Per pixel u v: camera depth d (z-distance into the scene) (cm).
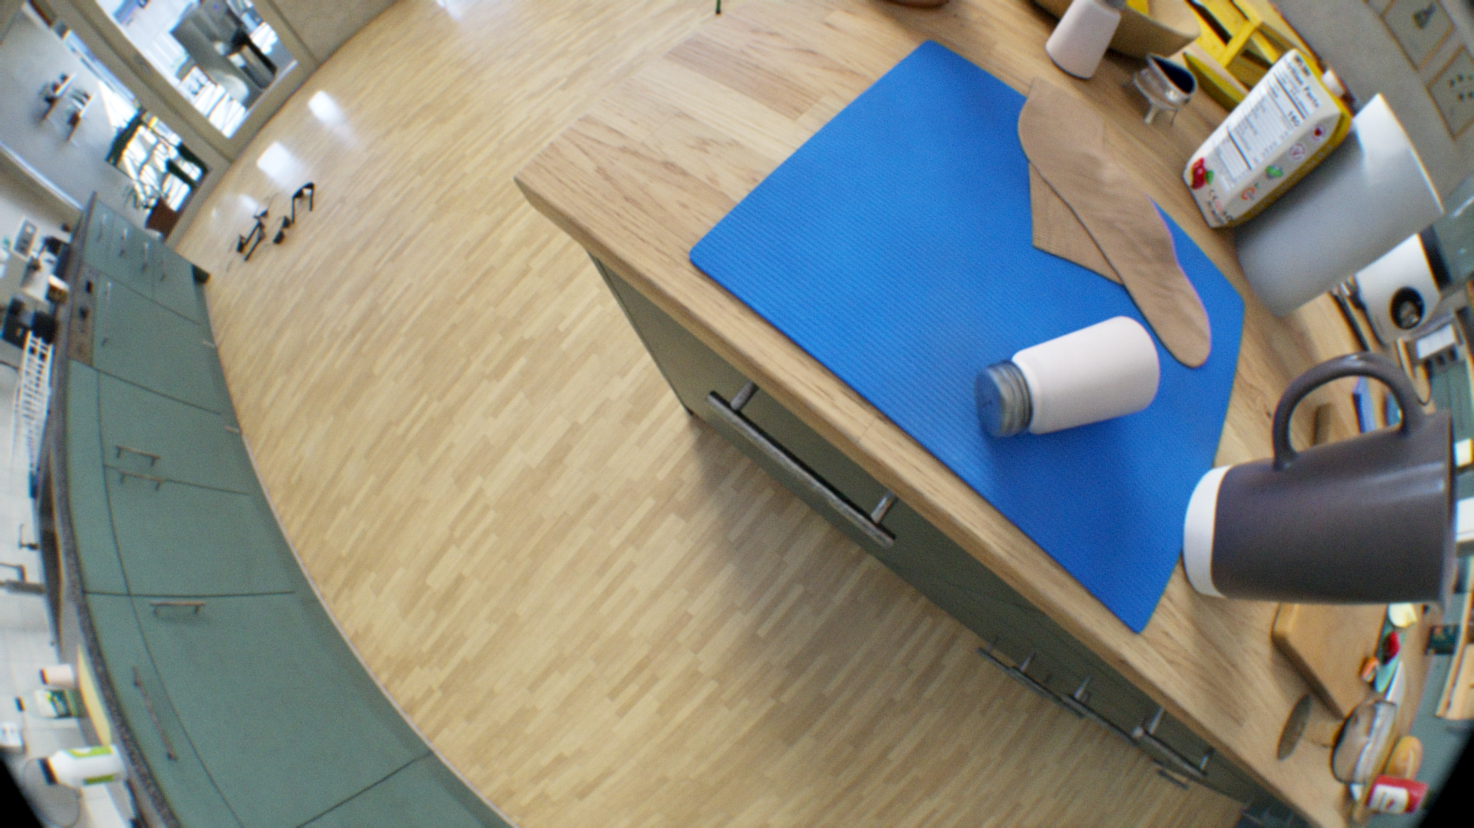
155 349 83.9
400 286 133.4
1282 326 25.1
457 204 141.7
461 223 139.1
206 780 23.5
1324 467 10.9
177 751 22.1
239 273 143.7
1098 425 23.7
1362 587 6.2
